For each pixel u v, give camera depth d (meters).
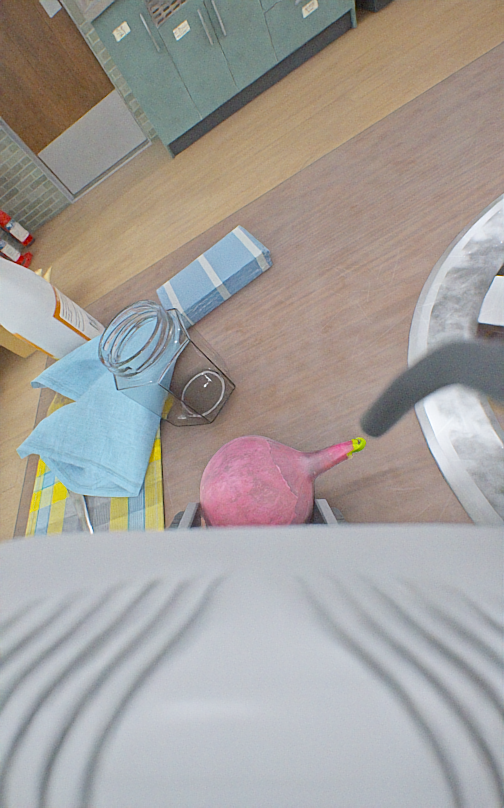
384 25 2.019
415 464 0.209
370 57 1.920
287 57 2.253
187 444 0.299
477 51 1.507
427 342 0.239
